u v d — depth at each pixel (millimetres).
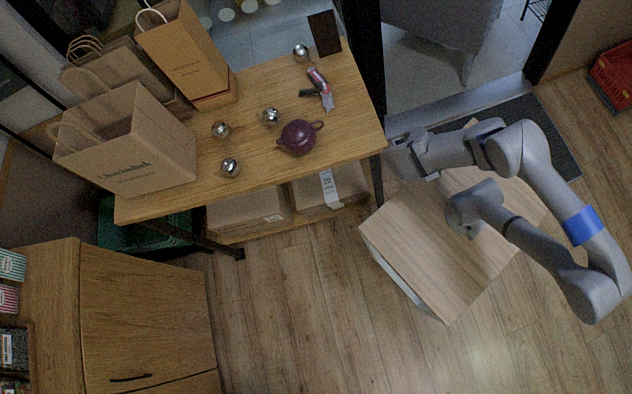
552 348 1002
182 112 930
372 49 1126
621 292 254
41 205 1061
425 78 1879
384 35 2121
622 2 1219
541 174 356
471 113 1694
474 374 1041
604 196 1277
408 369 1120
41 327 633
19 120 940
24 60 763
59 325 634
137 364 784
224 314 1394
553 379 924
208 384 1063
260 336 1312
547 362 976
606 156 1373
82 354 616
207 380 1071
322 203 1287
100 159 666
